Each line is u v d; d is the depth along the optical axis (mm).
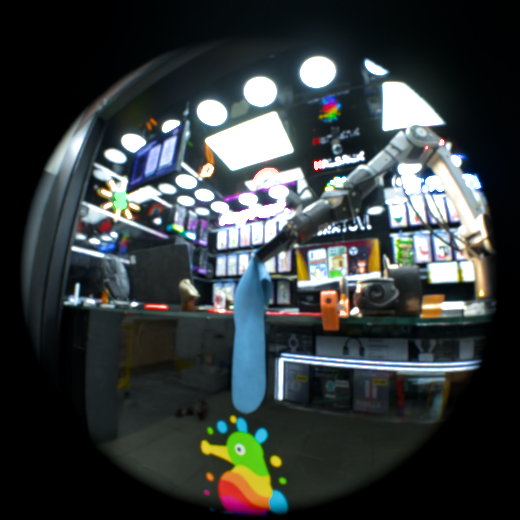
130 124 1120
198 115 1142
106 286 959
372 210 1450
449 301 1305
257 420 403
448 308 1159
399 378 533
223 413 439
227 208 2297
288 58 810
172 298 739
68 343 824
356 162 1558
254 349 403
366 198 1482
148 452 517
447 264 1305
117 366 629
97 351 697
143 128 1217
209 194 2025
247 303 408
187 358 507
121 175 1379
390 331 333
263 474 375
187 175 1732
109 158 1291
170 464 477
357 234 1471
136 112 1039
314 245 1496
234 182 2066
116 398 610
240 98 1040
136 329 612
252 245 2091
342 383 375
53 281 833
